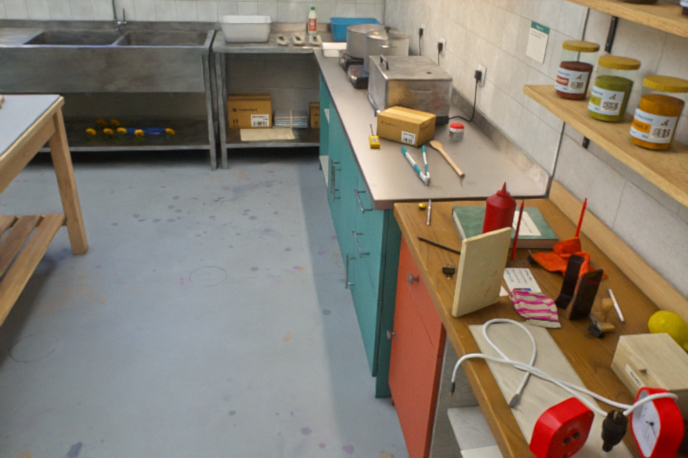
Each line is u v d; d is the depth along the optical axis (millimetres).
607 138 1406
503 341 1342
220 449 2156
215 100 4720
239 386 2441
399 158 2312
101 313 2837
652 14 1218
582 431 1038
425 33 3506
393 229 2043
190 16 4448
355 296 2722
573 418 996
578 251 1674
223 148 4357
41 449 2126
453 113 2857
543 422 1003
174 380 2458
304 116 4679
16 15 4280
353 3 4567
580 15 1813
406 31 3960
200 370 2517
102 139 4332
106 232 3528
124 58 3929
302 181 4285
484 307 1457
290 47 4061
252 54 4649
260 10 4497
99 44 4360
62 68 3904
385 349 2295
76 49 3856
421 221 1849
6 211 3716
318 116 4676
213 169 4404
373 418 2314
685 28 1123
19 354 2563
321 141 4376
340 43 3995
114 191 4027
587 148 1813
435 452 1813
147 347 2634
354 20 4400
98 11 4344
